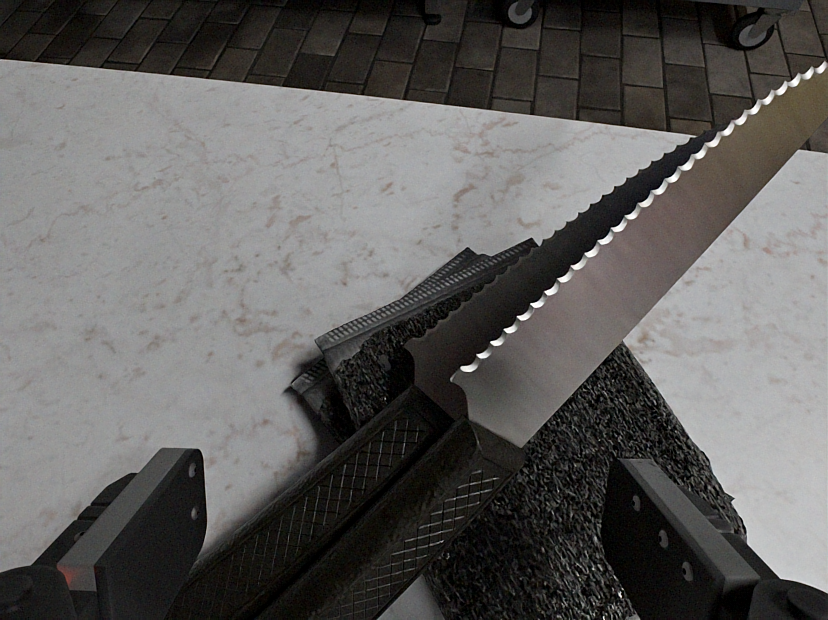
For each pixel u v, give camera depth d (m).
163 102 0.258
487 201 0.220
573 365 0.126
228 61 1.451
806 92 0.120
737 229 0.209
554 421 0.147
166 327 0.196
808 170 0.222
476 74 1.382
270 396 0.181
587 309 0.122
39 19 1.600
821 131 1.244
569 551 0.132
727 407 0.173
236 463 0.170
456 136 0.239
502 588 0.129
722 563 0.076
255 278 0.205
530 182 0.224
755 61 1.378
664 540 0.086
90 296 0.204
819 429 0.169
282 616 0.123
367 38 1.478
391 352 0.161
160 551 0.089
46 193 0.232
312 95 0.256
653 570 0.090
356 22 1.517
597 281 0.120
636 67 1.376
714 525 0.091
